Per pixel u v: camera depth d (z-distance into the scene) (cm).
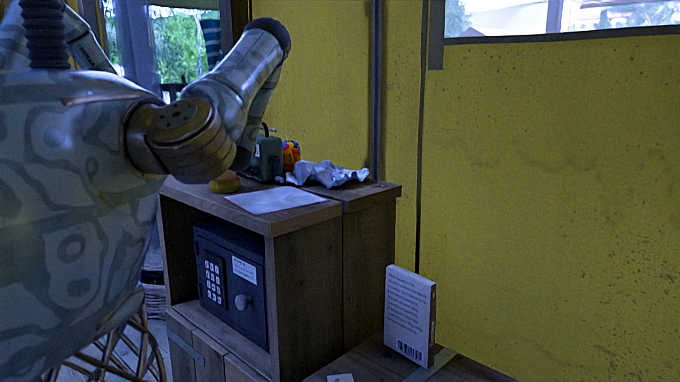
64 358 47.5
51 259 43.9
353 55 130.4
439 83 111.9
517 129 100.6
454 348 124.0
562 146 94.6
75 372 168.6
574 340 100.3
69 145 44.3
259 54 61.8
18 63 68.7
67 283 45.7
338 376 92.4
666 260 85.2
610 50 85.5
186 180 52.7
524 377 110.7
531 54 95.6
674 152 81.4
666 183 83.1
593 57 87.6
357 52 129.1
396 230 131.0
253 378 103.3
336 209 101.1
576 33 88.0
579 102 90.8
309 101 147.0
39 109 42.4
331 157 144.7
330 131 142.8
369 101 129.4
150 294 200.0
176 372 135.6
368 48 126.0
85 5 243.0
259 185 117.1
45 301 44.0
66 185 44.1
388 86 123.6
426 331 94.0
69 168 44.3
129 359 175.9
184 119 49.6
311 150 150.6
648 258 87.3
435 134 115.4
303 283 99.5
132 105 52.4
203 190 112.7
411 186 123.8
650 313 88.7
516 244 105.7
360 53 128.4
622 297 91.8
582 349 99.4
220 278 119.7
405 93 119.9
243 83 57.2
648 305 88.7
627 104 85.1
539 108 96.5
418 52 114.7
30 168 41.4
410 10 114.1
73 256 45.8
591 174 91.7
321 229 100.6
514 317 109.6
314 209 96.7
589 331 97.6
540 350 106.4
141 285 61.9
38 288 43.2
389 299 100.7
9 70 43.8
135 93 53.1
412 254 128.4
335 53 135.2
